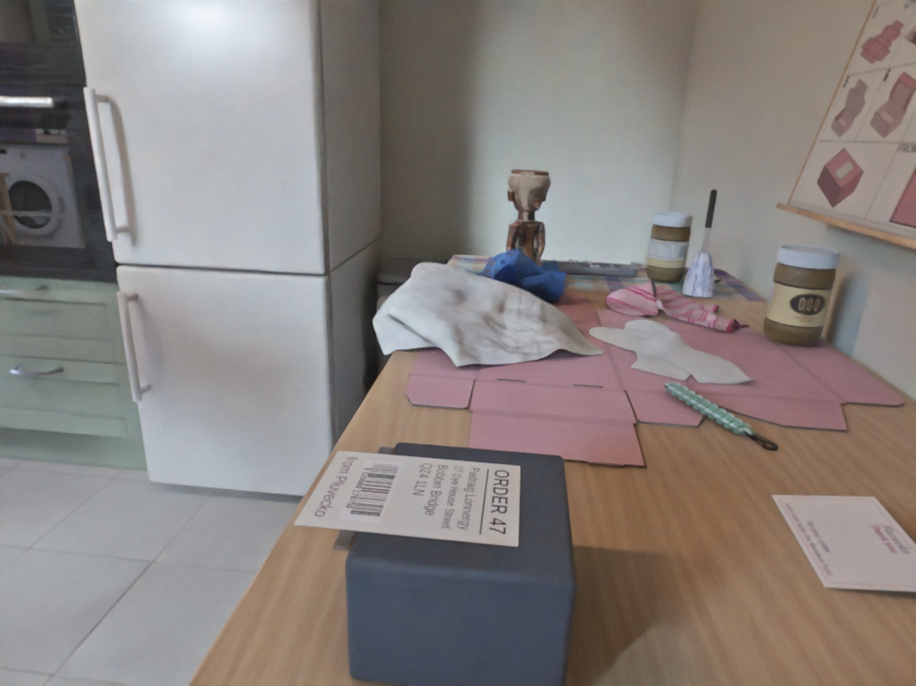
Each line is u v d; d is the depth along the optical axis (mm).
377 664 303
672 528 439
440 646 295
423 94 1933
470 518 317
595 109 1890
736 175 1348
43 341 1691
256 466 1685
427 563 284
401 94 1941
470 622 288
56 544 1541
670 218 1134
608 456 528
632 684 312
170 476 1729
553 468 369
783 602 371
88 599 1367
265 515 1683
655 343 786
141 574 1449
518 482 351
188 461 1705
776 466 527
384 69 1922
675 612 361
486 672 297
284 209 1440
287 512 1699
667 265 1160
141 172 1451
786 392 676
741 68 1362
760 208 1199
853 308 843
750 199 1255
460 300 774
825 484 502
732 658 330
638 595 373
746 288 1158
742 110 1337
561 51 1849
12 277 1637
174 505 1714
